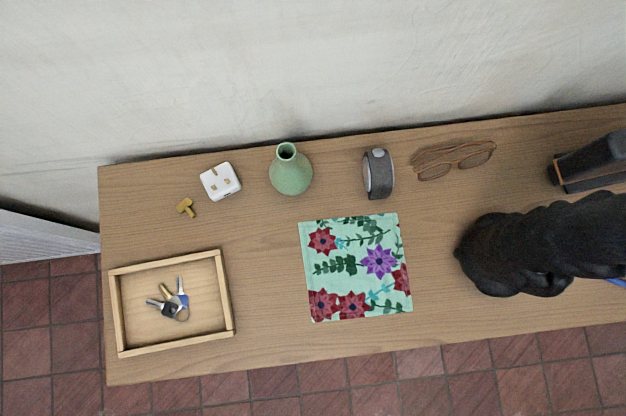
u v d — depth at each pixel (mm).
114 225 685
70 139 634
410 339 657
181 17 396
